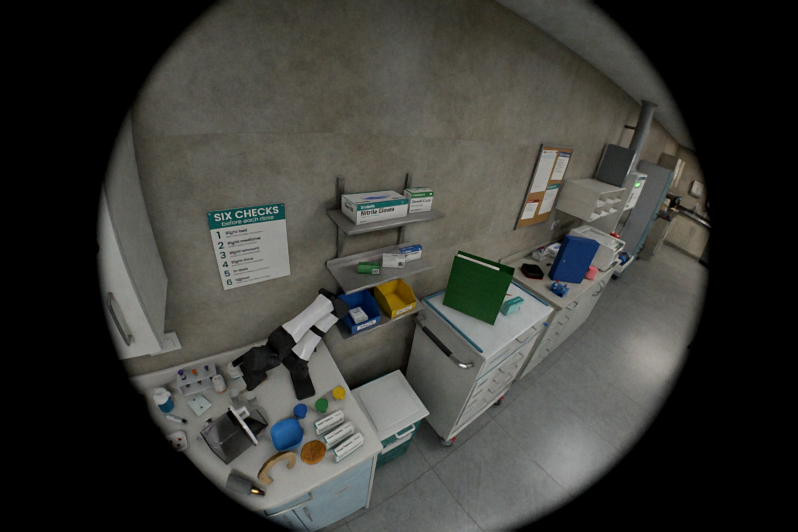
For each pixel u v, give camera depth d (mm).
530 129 1521
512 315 1453
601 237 2321
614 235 2376
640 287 3808
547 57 1326
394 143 1049
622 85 1914
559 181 2016
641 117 2253
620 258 2626
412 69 946
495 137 1375
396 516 1268
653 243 4626
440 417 1555
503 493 1412
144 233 613
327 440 804
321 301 979
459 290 1376
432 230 1422
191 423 796
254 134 757
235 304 963
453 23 944
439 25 918
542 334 1829
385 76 903
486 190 1537
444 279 1710
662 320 3103
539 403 2000
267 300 1037
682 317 3189
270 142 794
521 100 1362
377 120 964
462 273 1331
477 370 1228
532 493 1405
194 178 713
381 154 1039
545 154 1715
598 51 1286
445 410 1499
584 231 2399
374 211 931
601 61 1459
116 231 424
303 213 964
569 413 1929
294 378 1010
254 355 794
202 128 670
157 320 579
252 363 787
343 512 1099
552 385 2160
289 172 870
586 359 2448
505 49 1142
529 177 1750
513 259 2137
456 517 1282
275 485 697
